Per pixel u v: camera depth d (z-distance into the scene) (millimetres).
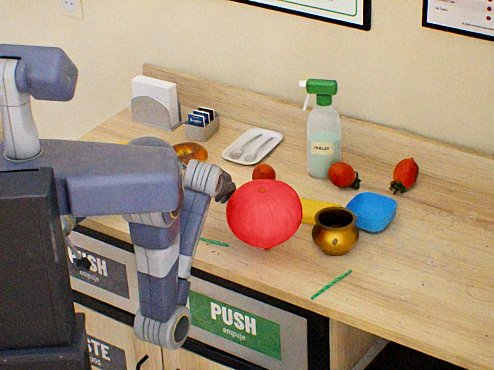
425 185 2577
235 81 2877
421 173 2619
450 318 2162
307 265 2329
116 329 2676
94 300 2678
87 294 2687
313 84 2509
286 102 2763
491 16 2359
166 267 2129
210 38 2857
